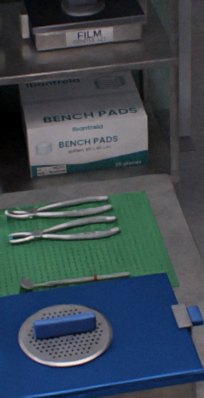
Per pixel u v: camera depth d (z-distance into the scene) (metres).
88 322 1.420
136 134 3.191
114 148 3.205
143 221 1.792
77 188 1.884
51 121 3.161
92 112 3.194
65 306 1.474
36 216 1.807
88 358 1.389
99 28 3.045
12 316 1.469
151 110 3.515
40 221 1.803
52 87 3.328
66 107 3.224
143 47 3.052
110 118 3.161
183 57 3.554
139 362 1.386
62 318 1.415
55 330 1.417
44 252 1.734
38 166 3.200
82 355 1.393
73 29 3.036
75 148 3.186
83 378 1.366
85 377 1.368
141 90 3.551
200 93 3.967
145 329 1.437
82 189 1.880
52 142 3.164
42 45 3.040
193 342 1.500
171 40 2.965
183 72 3.583
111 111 3.194
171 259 1.710
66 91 3.304
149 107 3.531
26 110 3.219
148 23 3.176
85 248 1.738
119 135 3.184
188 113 3.670
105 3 3.114
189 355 1.393
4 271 1.696
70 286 1.517
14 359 1.400
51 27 3.010
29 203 1.852
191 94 3.963
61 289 1.512
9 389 1.355
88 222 1.784
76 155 3.199
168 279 1.521
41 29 3.008
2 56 3.041
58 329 1.417
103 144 3.193
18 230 1.785
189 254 1.719
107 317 1.460
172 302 1.480
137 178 1.902
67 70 2.958
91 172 3.230
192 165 3.576
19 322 1.458
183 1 3.448
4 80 2.941
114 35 3.064
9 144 3.378
